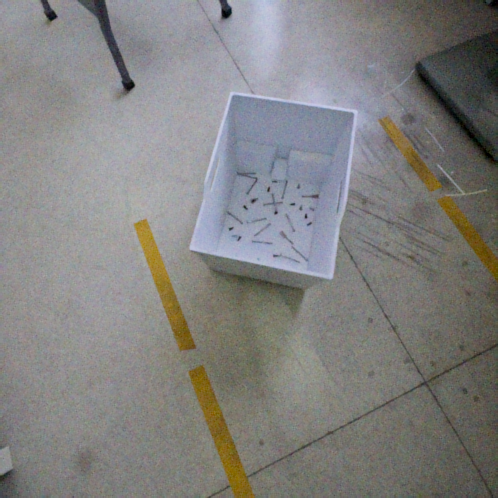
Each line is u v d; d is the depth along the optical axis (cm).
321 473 70.2
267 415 74.3
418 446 71.1
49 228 92.1
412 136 97.2
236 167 93.5
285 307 82.2
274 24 114.7
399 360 77.0
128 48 113.8
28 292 86.2
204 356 79.1
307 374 76.8
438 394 74.3
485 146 91.5
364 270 84.4
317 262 72.6
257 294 83.5
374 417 73.3
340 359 77.6
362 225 88.5
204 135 100.3
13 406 77.1
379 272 84.1
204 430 73.8
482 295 81.1
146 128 102.1
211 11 118.2
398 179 92.6
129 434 74.1
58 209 94.0
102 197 94.7
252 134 80.7
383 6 115.4
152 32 115.9
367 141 97.2
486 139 90.4
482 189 90.6
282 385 76.2
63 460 72.9
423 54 107.4
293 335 79.9
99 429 74.7
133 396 76.7
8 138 103.1
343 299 82.2
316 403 74.7
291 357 78.2
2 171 99.1
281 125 74.6
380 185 92.2
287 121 72.7
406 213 89.1
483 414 72.6
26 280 87.3
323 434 72.6
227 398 75.8
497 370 75.4
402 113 100.0
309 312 81.5
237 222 90.0
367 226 88.4
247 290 84.0
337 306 81.7
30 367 79.8
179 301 83.8
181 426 74.2
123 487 70.8
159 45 113.7
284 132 77.0
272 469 70.8
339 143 75.5
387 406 73.9
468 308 80.2
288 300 82.7
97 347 80.8
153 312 83.1
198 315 82.4
